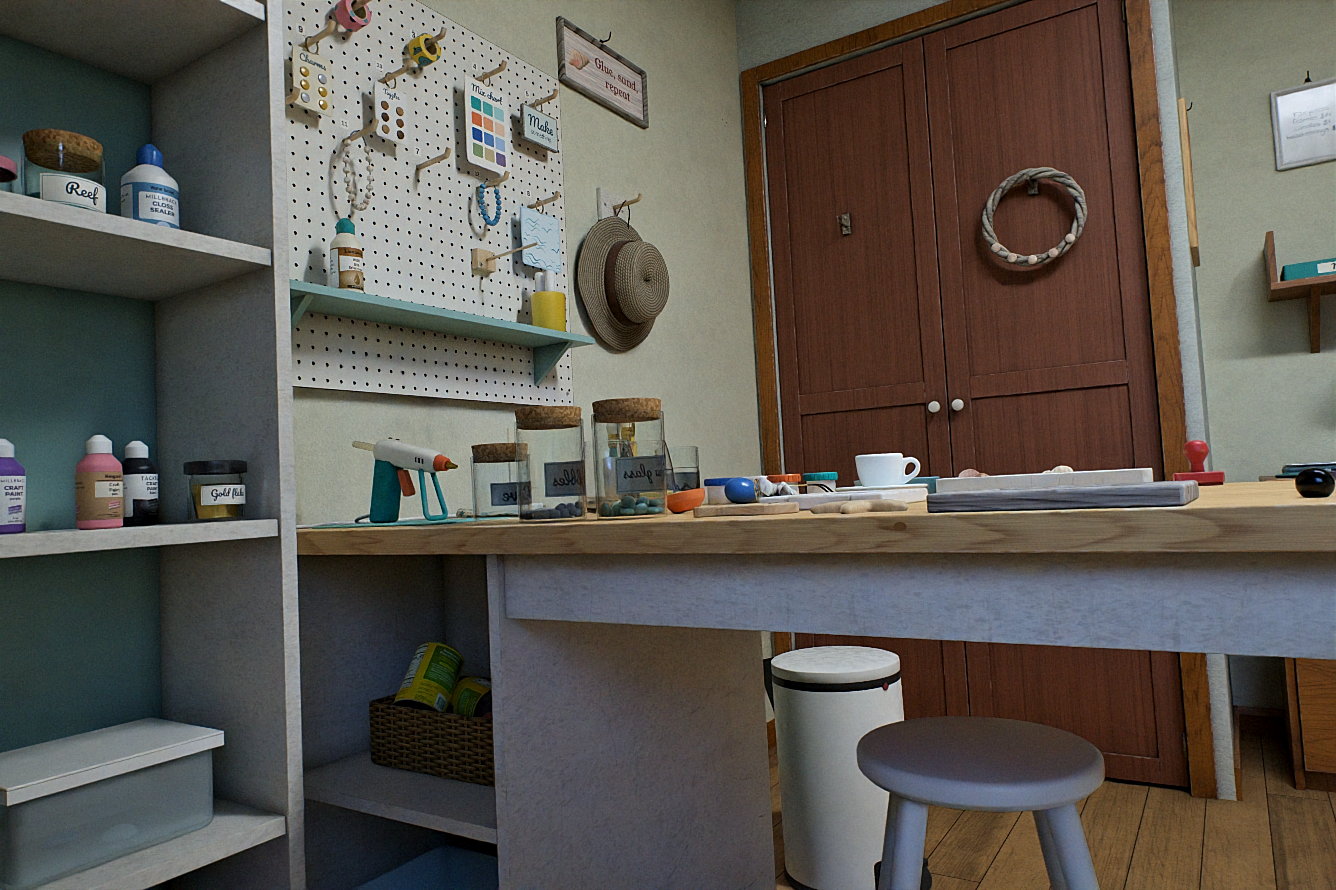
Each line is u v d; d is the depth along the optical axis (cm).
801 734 168.6
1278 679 249.6
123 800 108.4
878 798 165.0
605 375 206.7
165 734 98.9
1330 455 244.2
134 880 86.2
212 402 110.0
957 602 74.3
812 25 265.0
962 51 242.7
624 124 221.4
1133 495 65.1
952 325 242.1
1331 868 167.3
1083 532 65.5
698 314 245.8
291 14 139.4
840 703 165.4
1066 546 66.1
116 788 109.7
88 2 99.7
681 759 131.5
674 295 235.7
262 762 102.7
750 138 274.3
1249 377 254.8
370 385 146.9
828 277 263.1
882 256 254.1
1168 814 197.0
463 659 134.5
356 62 149.5
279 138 105.2
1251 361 254.6
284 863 100.0
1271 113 253.1
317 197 140.9
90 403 110.5
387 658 141.4
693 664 136.3
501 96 175.2
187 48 110.7
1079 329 225.2
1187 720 207.3
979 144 239.7
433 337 159.5
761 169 272.0
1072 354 225.9
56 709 104.9
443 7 170.9
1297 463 242.9
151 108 119.6
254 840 96.7
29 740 102.3
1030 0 234.3
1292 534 58.6
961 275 241.0
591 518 107.7
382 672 140.4
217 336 109.7
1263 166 253.9
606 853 114.9
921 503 100.2
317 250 140.2
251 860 103.5
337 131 145.1
